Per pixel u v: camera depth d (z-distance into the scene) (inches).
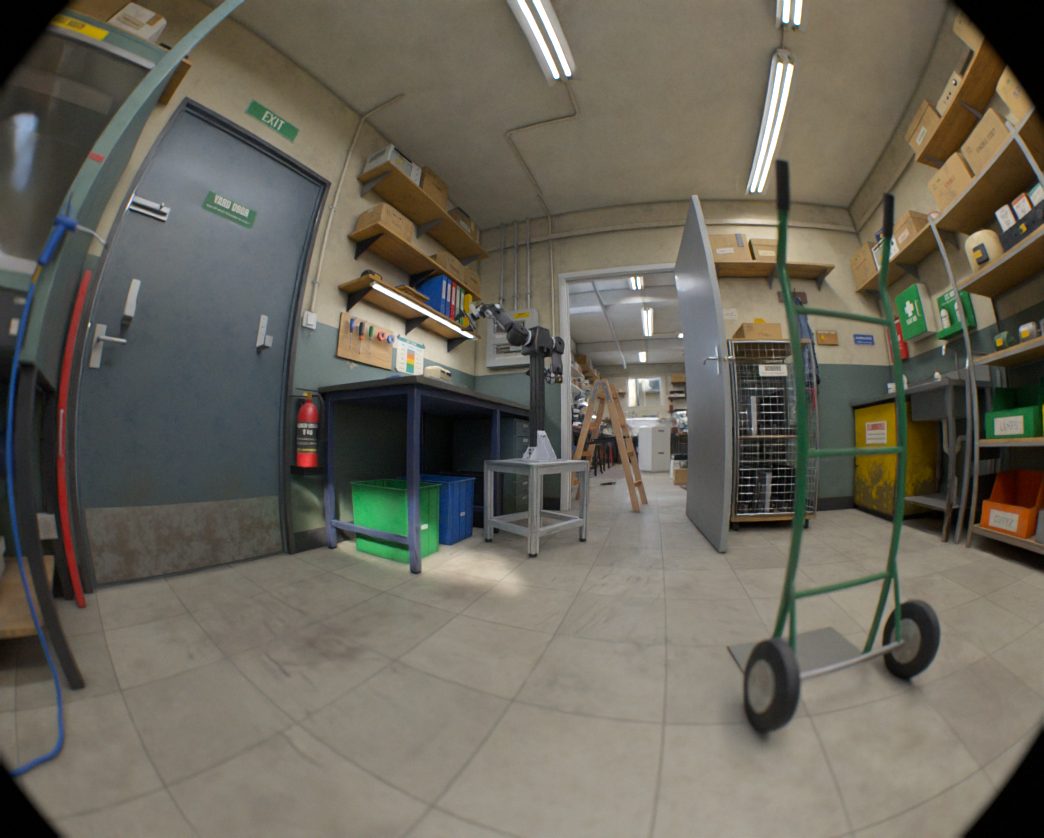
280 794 9.73
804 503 20.25
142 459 31.95
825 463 80.20
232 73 28.55
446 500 72.80
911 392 45.53
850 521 62.81
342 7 29.06
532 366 78.02
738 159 72.56
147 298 31.00
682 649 29.74
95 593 19.81
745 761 12.59
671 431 338.84
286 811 8.57
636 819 10.43
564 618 40.04
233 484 47.47
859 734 9.34
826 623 26.12
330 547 63.19
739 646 27.38
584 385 284.65
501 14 37.55
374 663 28.05
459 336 108.55
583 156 85.57
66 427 19.40
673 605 40.70
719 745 15.08
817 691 16.44
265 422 54.34
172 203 30.68
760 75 39.60
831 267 71.90
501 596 47.21
